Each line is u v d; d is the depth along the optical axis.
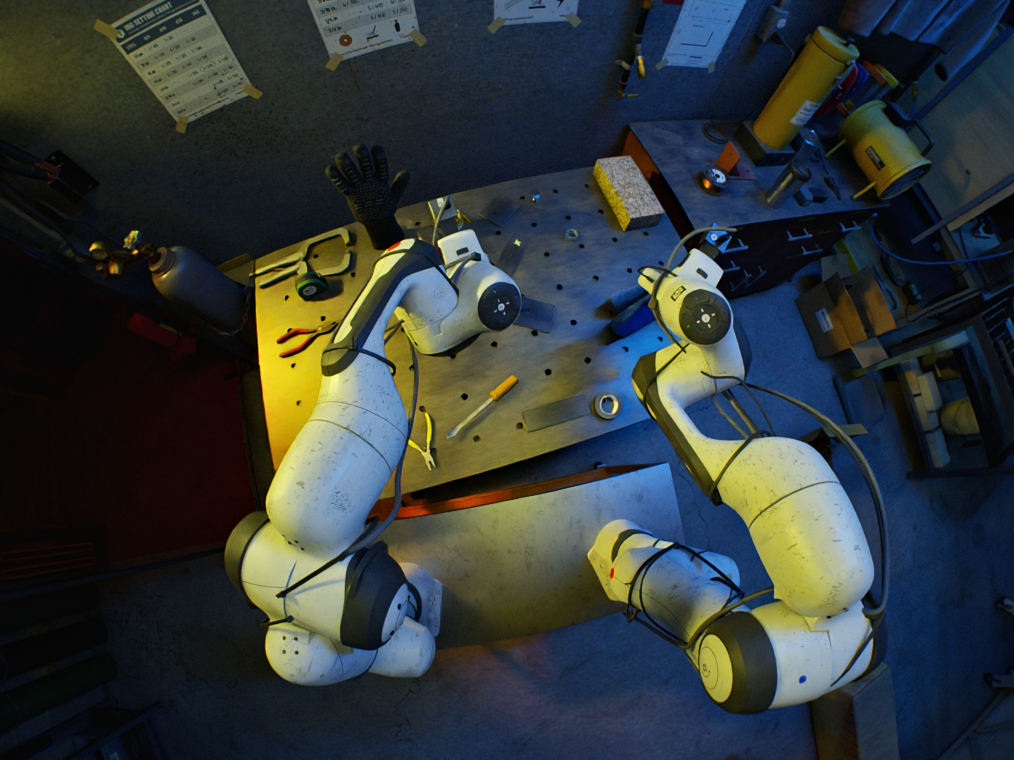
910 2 0.459
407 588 0.371
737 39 0.754
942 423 1.495
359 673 0.418
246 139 0.736
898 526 1.551
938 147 0.931
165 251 0.815
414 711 1.398
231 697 1.368
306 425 0.350
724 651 0.260
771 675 0.222
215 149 0.719
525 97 0.899
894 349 1.599
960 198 0.923
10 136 0.382
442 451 0.818
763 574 1.535
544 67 0.809
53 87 0.369
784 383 1.774
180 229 0.895
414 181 1.113
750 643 0.247
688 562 0.555
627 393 0.847
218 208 0.898
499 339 0.879
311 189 0.990
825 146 1.095
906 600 1.430
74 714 1.048
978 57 0.601
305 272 0.856
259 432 1.720
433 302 0.499
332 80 0.684
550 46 0.747
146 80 0.475
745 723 1.330
